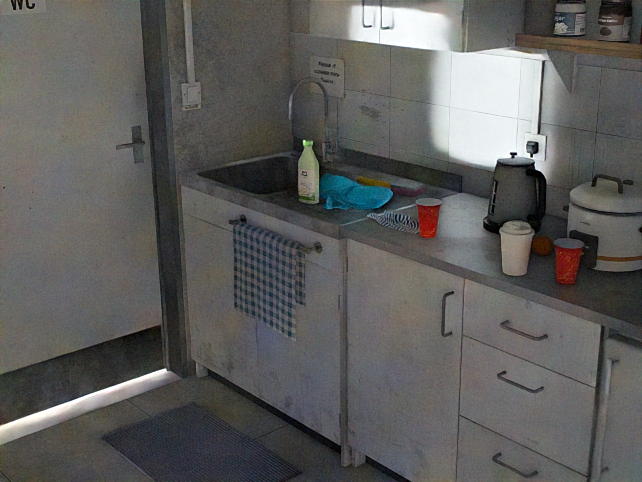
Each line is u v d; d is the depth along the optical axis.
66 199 3.507
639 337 2.205
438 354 2.788
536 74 2.960
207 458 3.320
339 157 3.791
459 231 2.901
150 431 3.503
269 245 3.166
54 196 3.471
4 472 3.257
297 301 3.182
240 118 3.809
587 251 2.500
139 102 3.616
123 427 3.534
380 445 3.097
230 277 3.531
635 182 2.792
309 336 3.226
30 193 3.405
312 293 3.159
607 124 2.822
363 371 3.080
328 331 3.137
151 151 3.688
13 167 3.339
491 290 2.571
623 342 2.241
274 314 3.241
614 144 2.818
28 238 3.442
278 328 3.236
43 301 3.543
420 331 2.826
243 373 3.610
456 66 3.224
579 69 2.854
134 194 3.698
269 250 3.175
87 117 3.485
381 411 3.053
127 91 3.570
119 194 3.653
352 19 3.144
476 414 2.721
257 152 3.909
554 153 2.992
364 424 3.138
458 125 3.276
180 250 3.765
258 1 3.732
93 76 3.462
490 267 2.589
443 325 2.688
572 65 2.860
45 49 3.315
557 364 2.450
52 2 3.291
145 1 3.502
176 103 3.590
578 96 2.878
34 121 3.351
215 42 3.642
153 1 3.459
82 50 3.409
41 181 3.423
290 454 3.351
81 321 3.674
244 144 3.854
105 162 3.579
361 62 3.581
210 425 3.542
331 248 3.027
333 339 3.125
